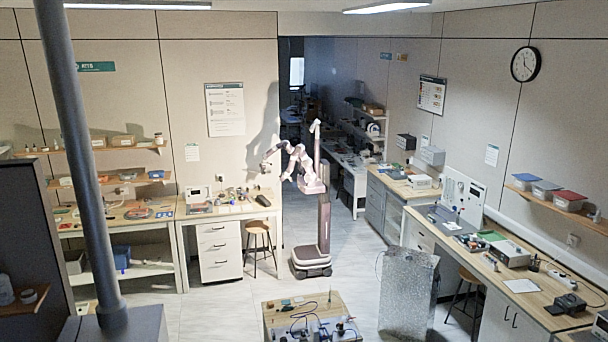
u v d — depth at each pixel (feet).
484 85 12.783
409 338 11.738
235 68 14.207
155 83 13.738
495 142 12.503
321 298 9.658
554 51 10.125
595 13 8.990
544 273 10.032
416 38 16.602
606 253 9.195
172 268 13.911
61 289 6.608
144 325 6.311
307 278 14.995
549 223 10.715
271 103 14.929
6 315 5.793
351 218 19.920
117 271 13.746
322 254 14.960
